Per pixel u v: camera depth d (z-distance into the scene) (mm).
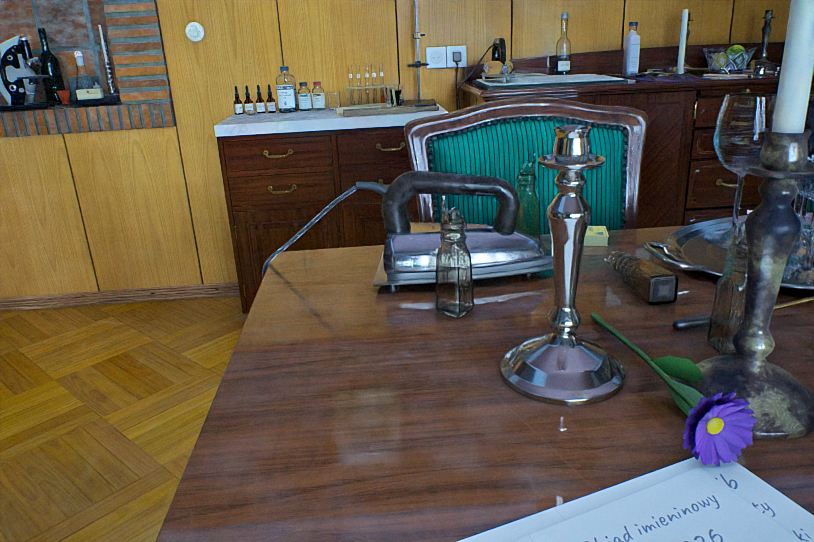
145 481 1652
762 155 460
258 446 505
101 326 2615
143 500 1581
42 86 2875
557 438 496
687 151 2241
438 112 2262
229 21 2488
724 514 406
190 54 2521
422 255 792
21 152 2609
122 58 2488
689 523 400
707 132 2222
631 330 667
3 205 2680
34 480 1673
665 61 2610
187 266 2832
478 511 424
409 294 791
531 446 488
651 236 965
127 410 1987
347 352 651
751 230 475
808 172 436
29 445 1828
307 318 737
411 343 664
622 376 566
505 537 399
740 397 496
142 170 2669
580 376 546
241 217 2357
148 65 2508
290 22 2505
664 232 981
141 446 1801
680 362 536
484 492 441
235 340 2431
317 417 540
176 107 2589
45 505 1577
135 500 1583
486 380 585
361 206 2373
